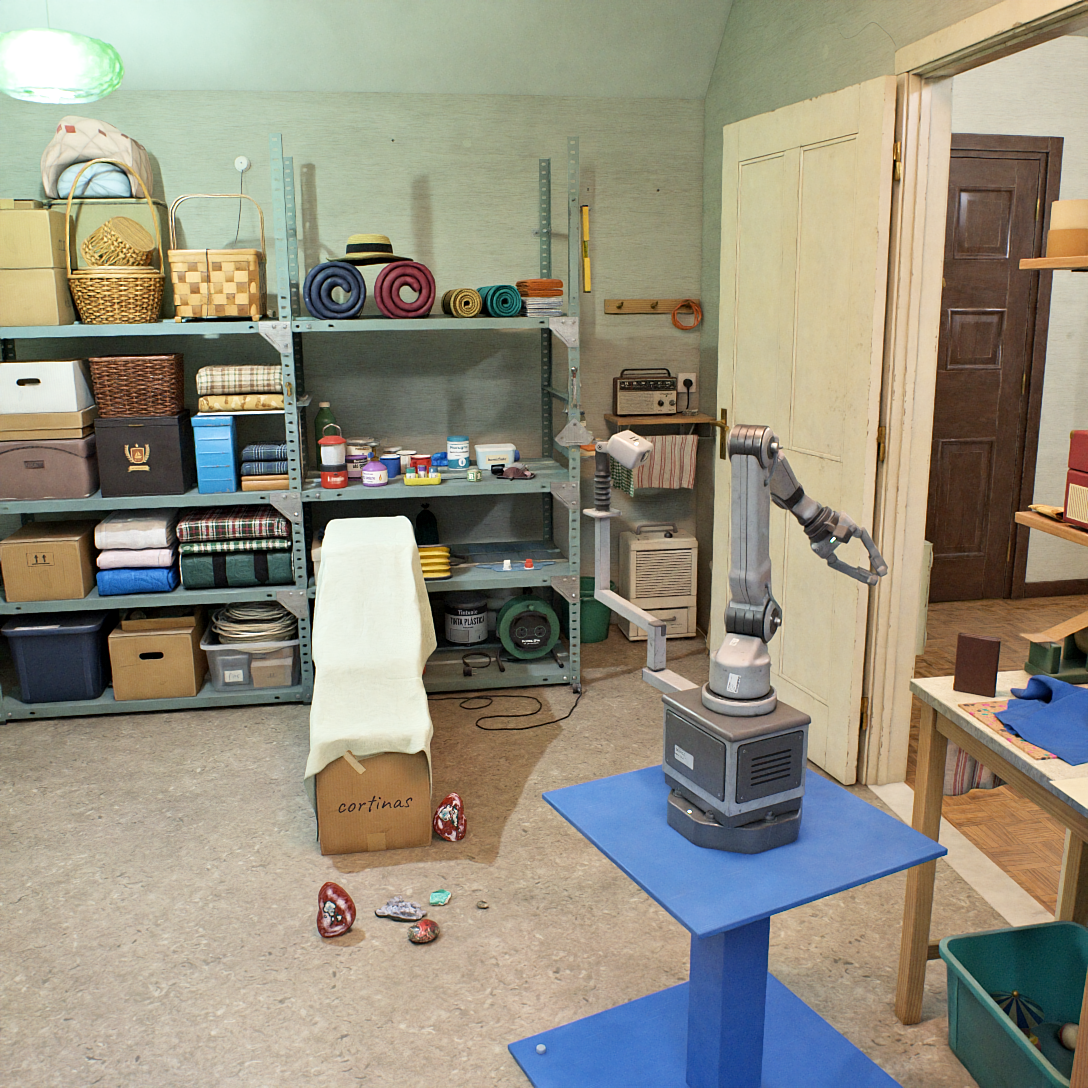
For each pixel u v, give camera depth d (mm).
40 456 3534
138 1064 2016
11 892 2617
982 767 2111
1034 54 4529
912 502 2980
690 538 4468
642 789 1917
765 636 1728
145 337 4176
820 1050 2025
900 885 2624
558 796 1893
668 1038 2067
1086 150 4667
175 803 3094
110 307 3476
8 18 3650
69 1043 2073
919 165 2756
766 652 1737
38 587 3611
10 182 3966
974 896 2568
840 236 2963
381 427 4414
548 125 4257
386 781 2781
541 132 4258
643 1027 2100
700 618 4742
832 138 2947
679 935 2432
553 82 4180
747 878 1616
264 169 4112
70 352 4140
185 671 3763
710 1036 1851
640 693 3938
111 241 3446
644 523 4527
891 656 3067
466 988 2249
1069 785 1540
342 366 4331
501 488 3794
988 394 4849
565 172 4309
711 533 4532
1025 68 4536
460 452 4083
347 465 3880
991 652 1875
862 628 3050
